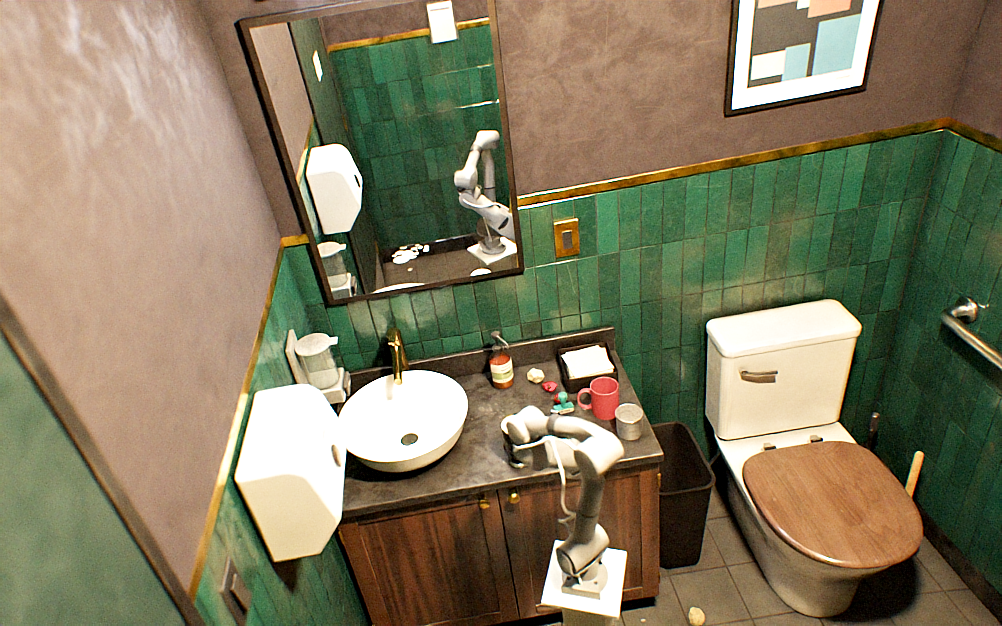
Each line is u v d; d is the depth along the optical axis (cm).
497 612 231.2
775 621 233.0
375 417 217.5
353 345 225.9
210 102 161.2
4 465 71.9
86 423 88.7
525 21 177.2
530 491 201.5
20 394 76.0
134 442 99.5
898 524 203.2
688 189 207.3
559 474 195.9
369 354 228.5
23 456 74.8
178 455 112.4
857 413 265.5
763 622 233.3
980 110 192.9
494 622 233.7
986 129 191.9
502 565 218.2
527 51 181.1
